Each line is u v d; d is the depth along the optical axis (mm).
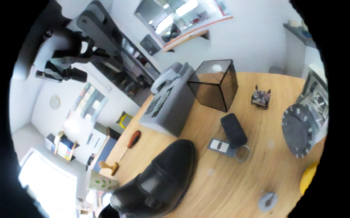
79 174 934
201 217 64
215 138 143
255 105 119
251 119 120
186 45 1276
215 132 157
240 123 132
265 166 61
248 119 124
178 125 199
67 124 1081
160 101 227
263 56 588
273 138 73
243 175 79
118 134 1749
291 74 280
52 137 731
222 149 122
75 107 1189
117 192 85
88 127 1414
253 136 102
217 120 169
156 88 331
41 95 536
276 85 99
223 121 145
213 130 162
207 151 144
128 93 4234
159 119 170
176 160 131
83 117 1324
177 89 199
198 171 129
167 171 118
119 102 1789
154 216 71
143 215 65
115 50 66
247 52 732
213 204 74
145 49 1771
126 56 2733
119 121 1533
